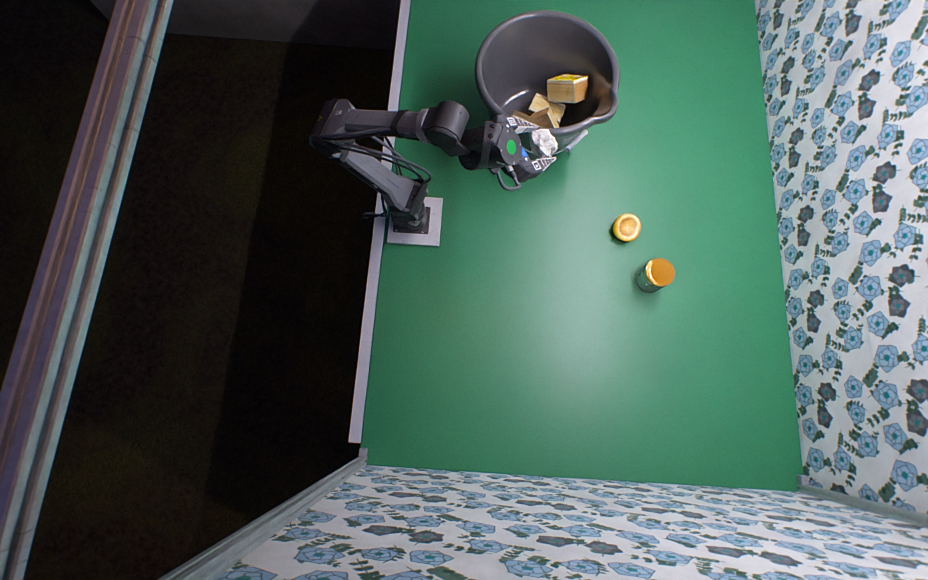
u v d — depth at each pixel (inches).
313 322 82.87
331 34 93.89
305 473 76.79
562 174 51.39
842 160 42.24
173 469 76.51
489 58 45.63
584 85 47.72
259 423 78.54
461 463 43.96
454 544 21.89
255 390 79.83
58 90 93.04
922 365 33.70
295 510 24.80
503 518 27.31
